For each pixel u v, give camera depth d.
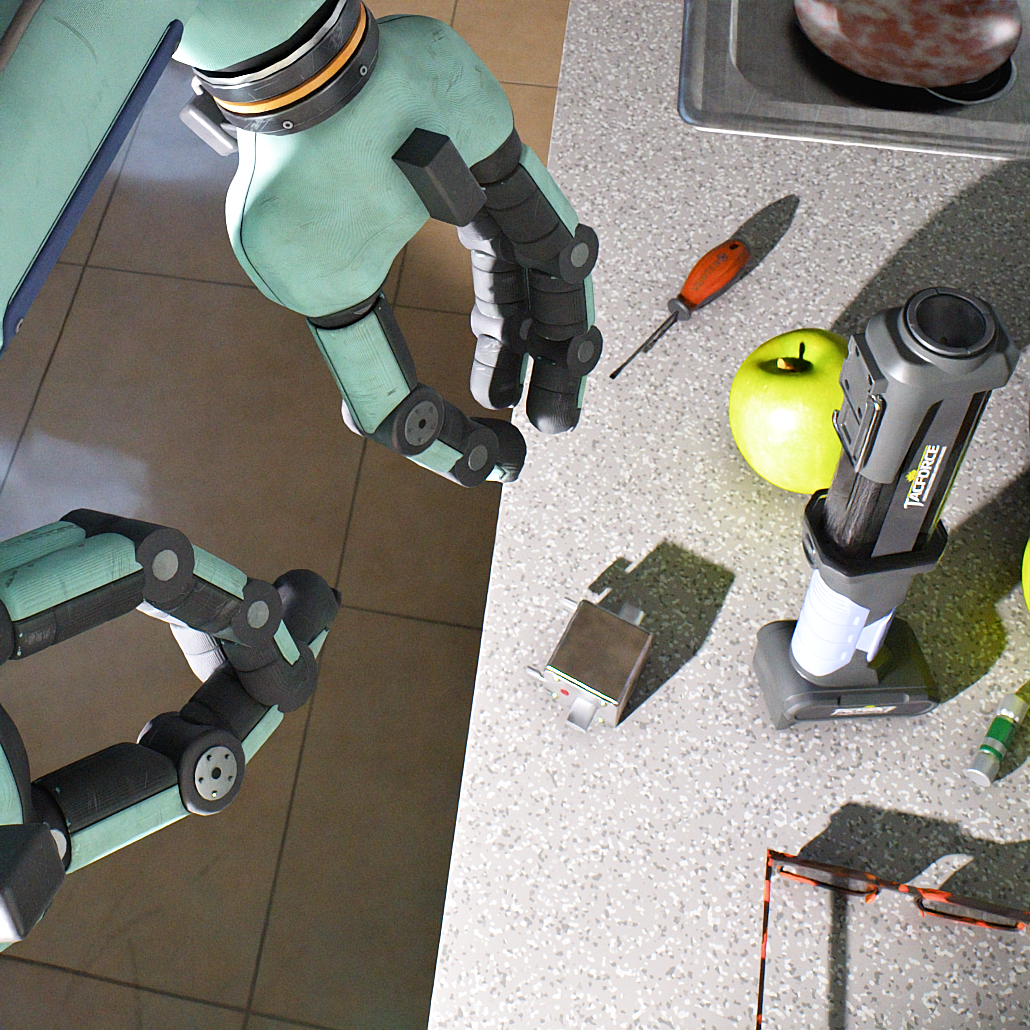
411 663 1.900
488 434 0.625
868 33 1.507
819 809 0.879
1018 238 1.128
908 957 0.825
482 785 0.903
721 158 1.202
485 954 0.844
